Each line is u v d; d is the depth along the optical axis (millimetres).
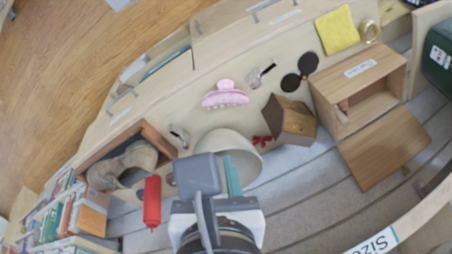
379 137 428
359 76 388
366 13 356
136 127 452
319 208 446
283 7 460
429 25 264
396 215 323
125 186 489
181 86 434
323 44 410
